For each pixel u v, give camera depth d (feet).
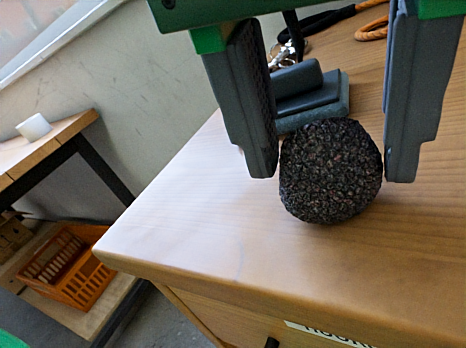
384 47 0.996
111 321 3.617
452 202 0.452
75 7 2.661
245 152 0.470
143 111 2.956
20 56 3.589
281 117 0.830
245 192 0.716
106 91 3.010
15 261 6.095
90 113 3.165
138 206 0.915
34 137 3.192
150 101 2.805
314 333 0.630
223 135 1.039
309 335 0.654
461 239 0.404
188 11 0.302
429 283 0.380
